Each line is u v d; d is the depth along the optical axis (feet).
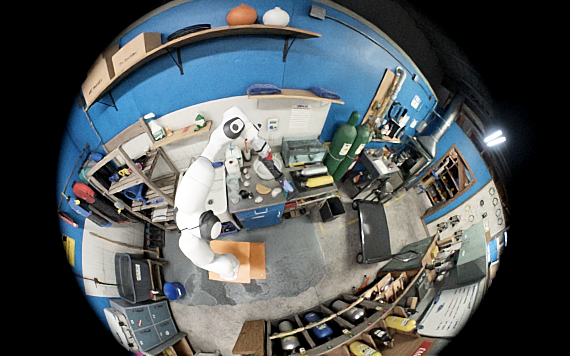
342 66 2.268
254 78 2.281
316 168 4.068
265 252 5.365
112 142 1.319
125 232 2.743
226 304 3.720
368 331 1.377
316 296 4.379
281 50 1.779
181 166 3.699
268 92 2.251
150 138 2.186
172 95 1.768
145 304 1.447
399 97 3.217
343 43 1.617
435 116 4.313
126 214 2.807
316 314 3.529
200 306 3.335
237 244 3.022
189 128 2.596
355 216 6.836
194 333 2.249
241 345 1.633
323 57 2.030
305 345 2.387
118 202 1.843
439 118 3.826
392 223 6.764
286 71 2.298
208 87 2.070
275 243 5.649
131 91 0.919
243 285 4.385
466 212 2.549
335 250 5.690
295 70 2.309
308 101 3.203
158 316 1.595
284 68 2.220
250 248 5.340
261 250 5.357
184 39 0.610
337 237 6.076
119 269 1.390
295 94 2.486
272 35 1.398
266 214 4.368
